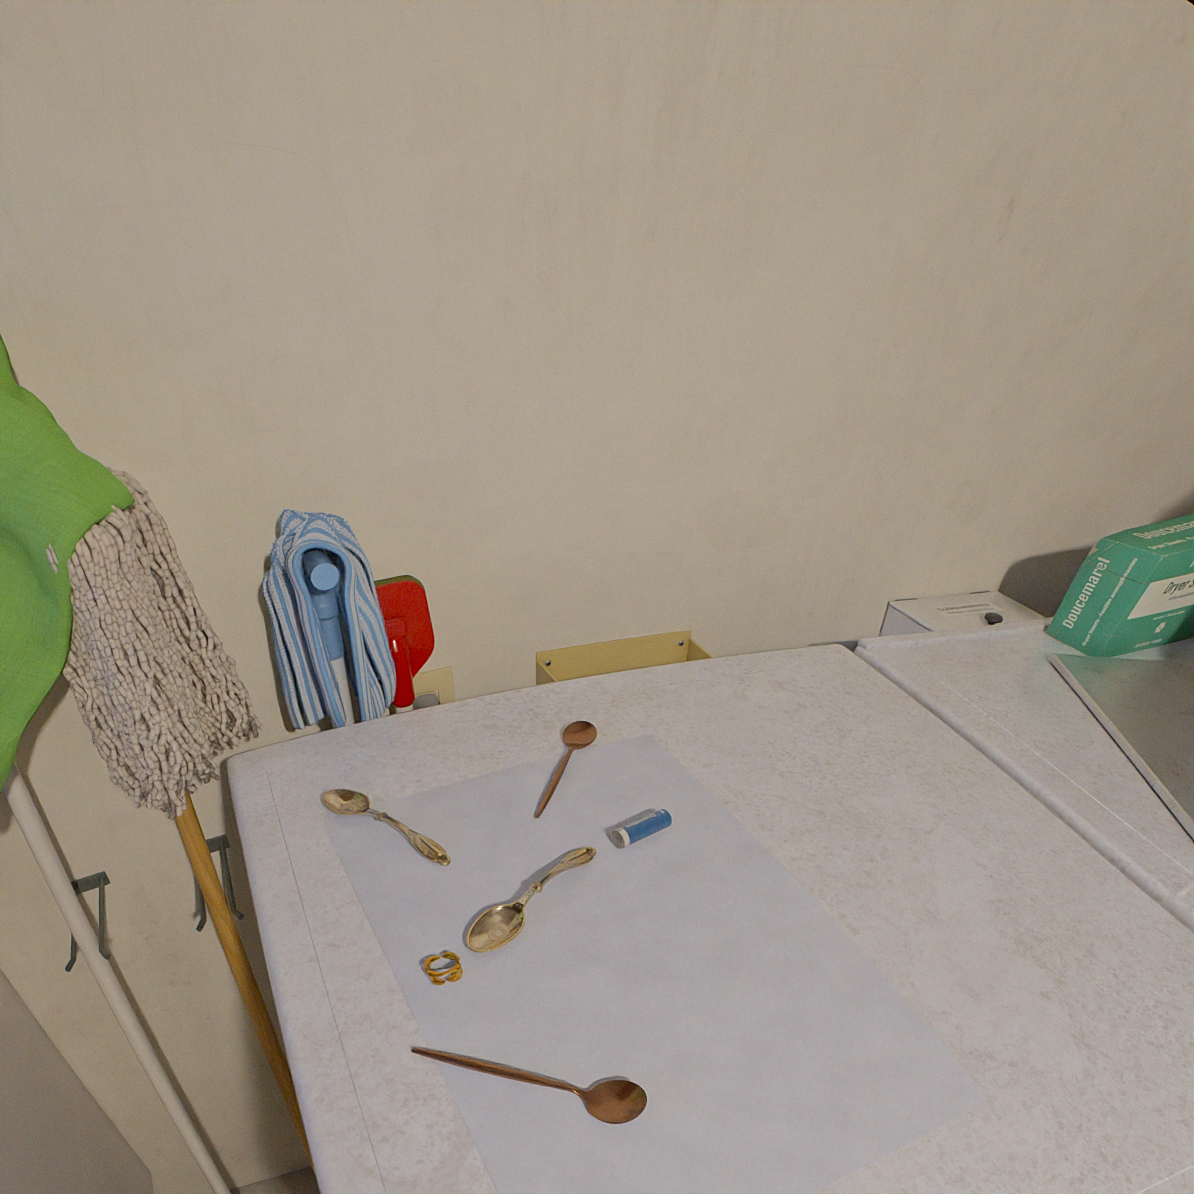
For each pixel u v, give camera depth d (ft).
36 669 1.799
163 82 1.396
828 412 2.254
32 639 1.760
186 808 2.217
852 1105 1.415
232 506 2.052
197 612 2.025
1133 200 2.061
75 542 1.549
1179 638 2.547
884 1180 1.322
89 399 1.721
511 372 1.954
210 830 2.953
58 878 2.496
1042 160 1.922
